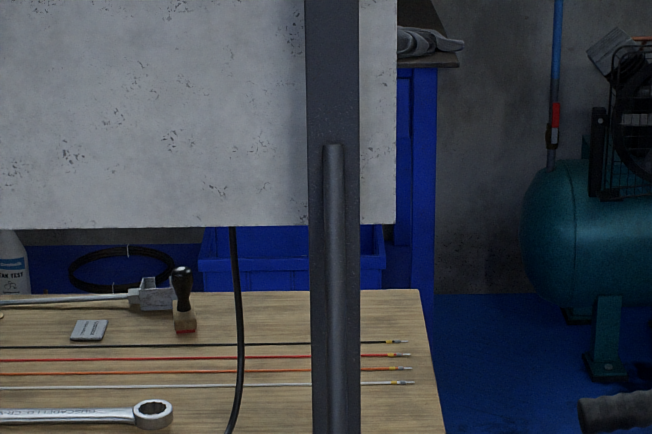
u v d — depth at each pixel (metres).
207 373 1.242
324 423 1.025
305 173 0.993
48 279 3.193
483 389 2.989
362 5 0.947
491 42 3.264
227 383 1.222
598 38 3.261
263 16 0.949
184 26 0.951
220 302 1.402
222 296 1.418
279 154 0.987
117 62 0.961
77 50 0.957
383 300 1.401
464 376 3.052
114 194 0.998
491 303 3.451
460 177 3.393
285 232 3.063
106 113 0.975
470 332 3.282
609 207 2.945
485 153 3.369
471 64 3.284
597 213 2.940
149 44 0.956
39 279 3.194
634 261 2.946
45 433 1.136
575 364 3.102
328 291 0.939
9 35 0.953
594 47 2.971
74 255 3.344
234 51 0.958
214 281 2.811
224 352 1.285
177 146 0.985
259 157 0.988
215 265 2.785
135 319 1.363
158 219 1.006
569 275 2.967
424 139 2.603
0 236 2.995
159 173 0.992
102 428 1.143
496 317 3.366
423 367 1.248
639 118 2.852
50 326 1.349
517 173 3.390
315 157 0.946
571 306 3.074
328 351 0.940
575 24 3.248
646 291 2.999
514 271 3.490
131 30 0.952
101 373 1.243
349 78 0.924
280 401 1.187
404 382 1.214
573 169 3.021
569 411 2.883
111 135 0.981
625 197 2.879
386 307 1.384
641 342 3.211
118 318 1.366
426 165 2.622
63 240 3.449
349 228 0.966
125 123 0.978
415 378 1.227
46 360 1.271
